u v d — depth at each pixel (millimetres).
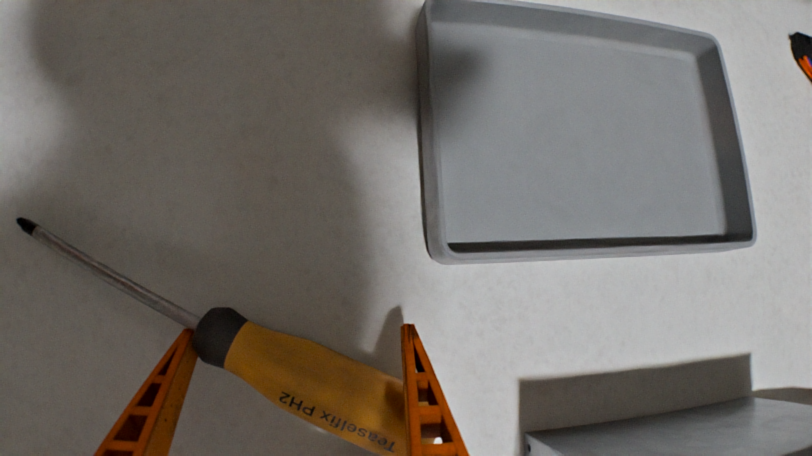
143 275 186
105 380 177
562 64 233
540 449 189
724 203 237
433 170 192
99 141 190
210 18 206
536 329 214
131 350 181
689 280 234
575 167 226
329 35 216
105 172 188
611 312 222
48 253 179
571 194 224
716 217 239
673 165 238
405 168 213
